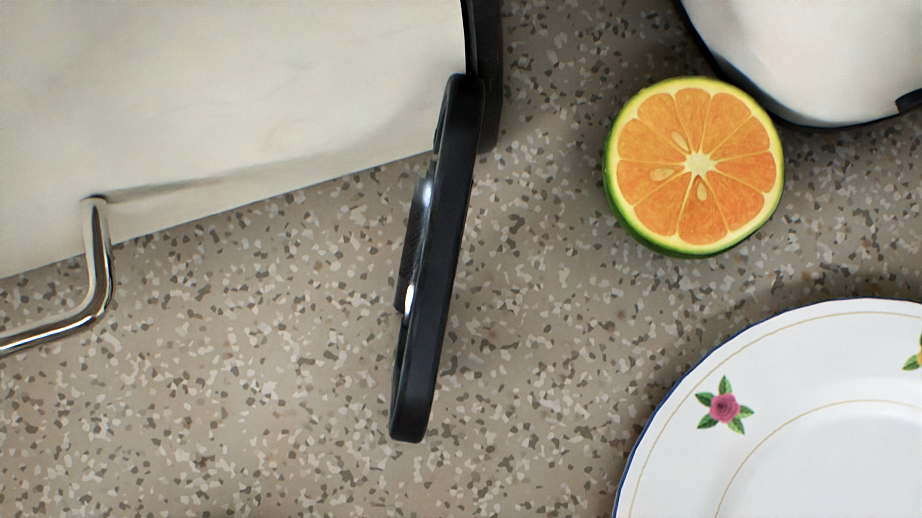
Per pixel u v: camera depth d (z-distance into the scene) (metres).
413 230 0.542
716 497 0.567
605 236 0.580
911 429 0.579
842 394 0.573
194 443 0.563
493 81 0.522
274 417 0.566
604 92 0.584
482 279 0.576
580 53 0.584
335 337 0.570
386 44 0.496
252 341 0.567
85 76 0.469
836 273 0.587
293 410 0.567
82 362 0.561
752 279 0.584
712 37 0.562
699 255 0.553
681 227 0.553
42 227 0.521
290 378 0.567
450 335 0.573
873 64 0.512
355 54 0.495
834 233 0.588
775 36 0.523
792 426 0.573
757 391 0.567
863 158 0.591
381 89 0.514
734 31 0.544
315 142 0.528
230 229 0.569
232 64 0.483
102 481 0.559
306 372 0.568
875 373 0.572
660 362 0.579
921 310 0.573
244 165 0.527
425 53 0.505
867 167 0.591
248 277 0.568
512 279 0.576
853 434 0.577
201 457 0.563
